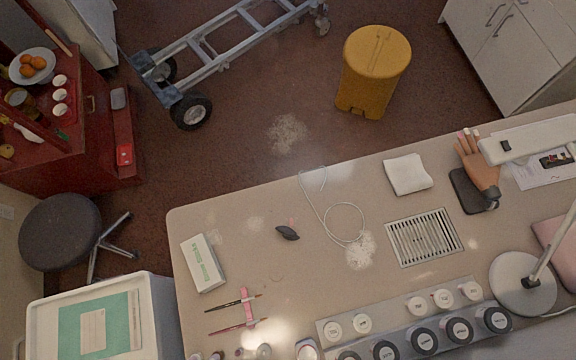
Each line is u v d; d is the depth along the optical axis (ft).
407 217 3.106
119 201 5.974
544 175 3.183
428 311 2.787
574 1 4.250
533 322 2.733
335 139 6.234
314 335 2.772
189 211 3.221
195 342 2.793
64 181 5.276
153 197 5.973
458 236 3.016
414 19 7.218
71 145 4.697
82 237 4.416
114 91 6.302
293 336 2.776
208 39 7.277
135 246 5.659
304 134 6.303
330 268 2.964
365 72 5.176
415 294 2.840
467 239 3.002
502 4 5.276
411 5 7.370
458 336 2.398
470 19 6.113
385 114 6.382
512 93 5.616
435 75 6.659
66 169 4.977
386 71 5.163
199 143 6.335
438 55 6.836
